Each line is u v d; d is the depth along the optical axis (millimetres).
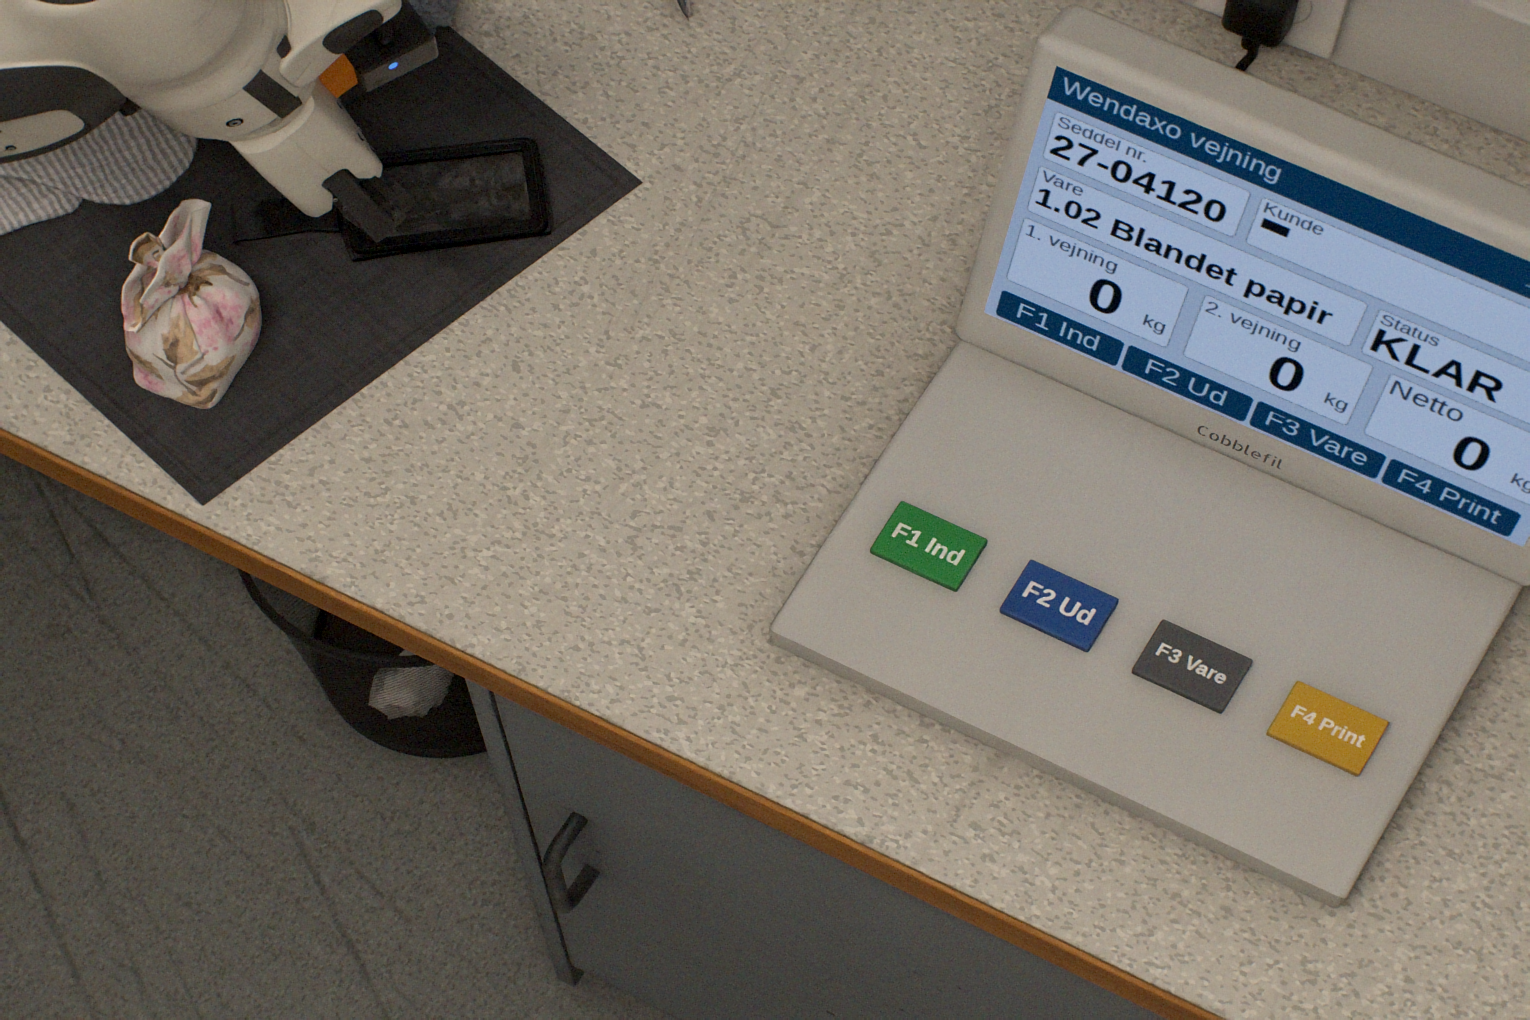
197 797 2486
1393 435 1504
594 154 1708
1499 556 1530
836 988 1981
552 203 1693
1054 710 1524
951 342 1650
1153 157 1449
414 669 2258
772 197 1694
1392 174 1395
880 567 1558
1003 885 1508
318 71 1413
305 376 1645
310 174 1477
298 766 2497
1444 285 1419
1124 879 1509
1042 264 1536
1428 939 1492
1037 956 1685
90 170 1696
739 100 1724
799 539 1597
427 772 2493
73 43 1285
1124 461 1575
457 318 1660
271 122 1438
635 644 1571
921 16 1749
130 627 2557
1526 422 1456
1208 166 1436
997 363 1603
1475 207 1386
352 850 2463
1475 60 1660
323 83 1484
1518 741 1539
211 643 2549
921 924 1745
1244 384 1529
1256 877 1508
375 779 2491
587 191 1696
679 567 1590
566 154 1708
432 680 2290
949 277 1669
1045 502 1565
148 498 1614
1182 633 1528
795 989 2040
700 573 1589
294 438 1628
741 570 1589
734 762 1540
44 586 2575
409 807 2479
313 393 1640
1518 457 1474
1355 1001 1479
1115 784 1508
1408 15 1654
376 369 1646
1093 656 1533
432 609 1581
